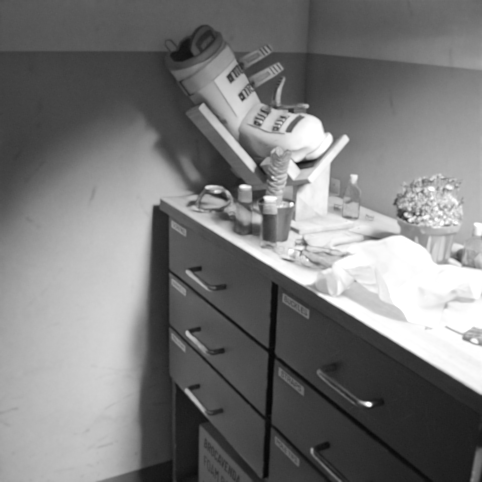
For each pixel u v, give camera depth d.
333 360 1.124
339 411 1.127
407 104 1.507
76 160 1.600
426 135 1.468
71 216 1.633
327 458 1.175
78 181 1.617
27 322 1.653
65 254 1.652
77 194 1.625
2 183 1.532
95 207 1.656
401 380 0.978
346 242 1.328
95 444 1.843
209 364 1.579
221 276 1.458
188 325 1.651
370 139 1.633
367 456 1.072
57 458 1.798
